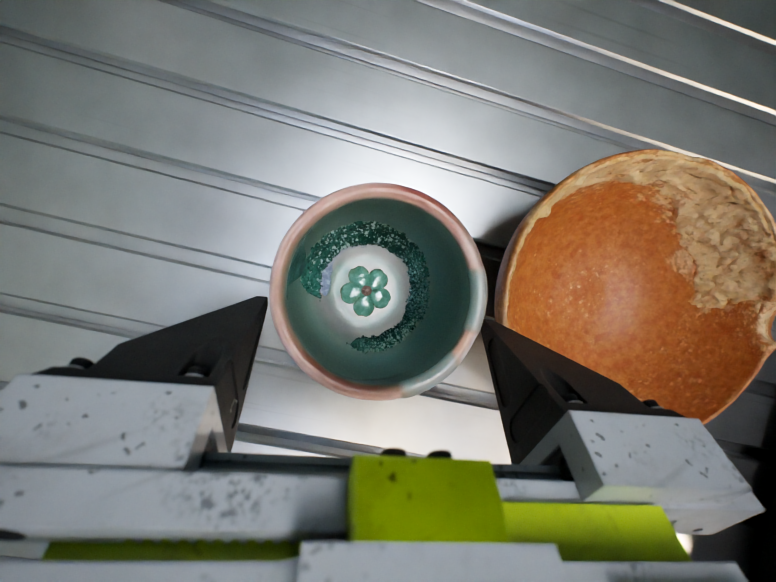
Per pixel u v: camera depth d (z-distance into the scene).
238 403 0.118
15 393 0.078
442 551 0.060
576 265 0.235
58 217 0.203
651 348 0.227
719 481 0.092
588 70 0.241
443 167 0.242
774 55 0.269
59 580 0.058
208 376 0.097
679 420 0.105
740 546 0.265
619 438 0.097
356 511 0.062
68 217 0.203
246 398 0.217
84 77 0.202
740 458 0.264
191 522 0.066
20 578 0.057
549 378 0.123
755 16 0.257
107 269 0.206
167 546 0.070
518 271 0.218
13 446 0.071
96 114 0.203
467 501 0.067
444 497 0.067
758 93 0.258
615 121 0.245
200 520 0.066
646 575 0.073
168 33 0.207
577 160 0.242
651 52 0.247
